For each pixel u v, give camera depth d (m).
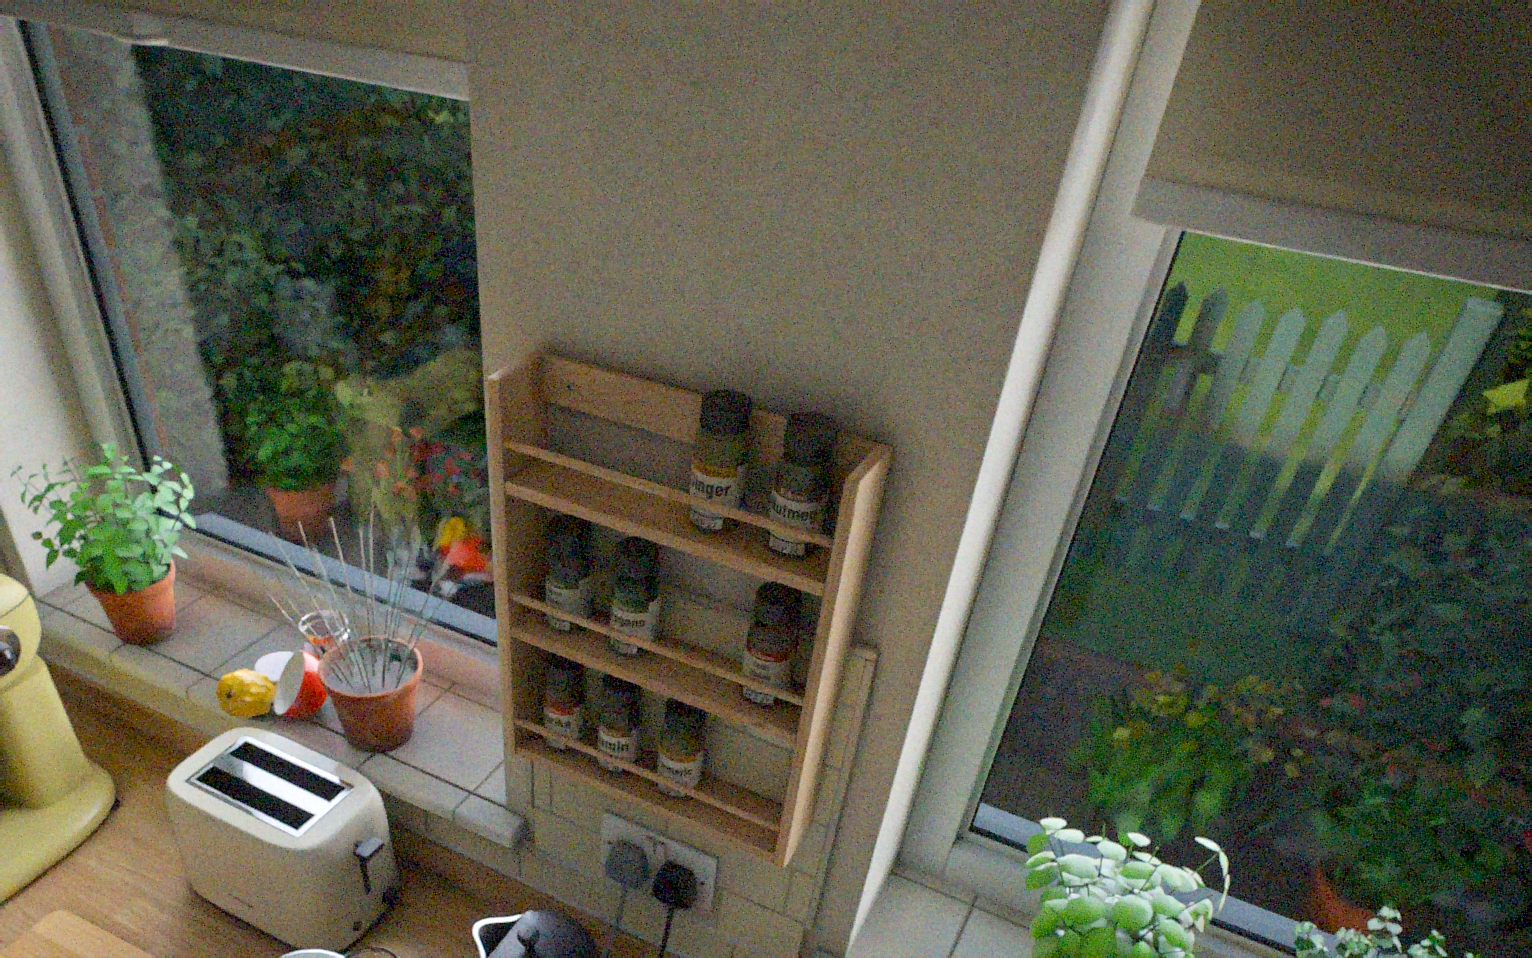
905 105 0.682
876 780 1.013
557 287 0.880
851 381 0.803
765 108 0.724
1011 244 0.698
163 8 1.009
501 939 1.160
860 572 0.859
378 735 1.367
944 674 1.045
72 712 1.688
